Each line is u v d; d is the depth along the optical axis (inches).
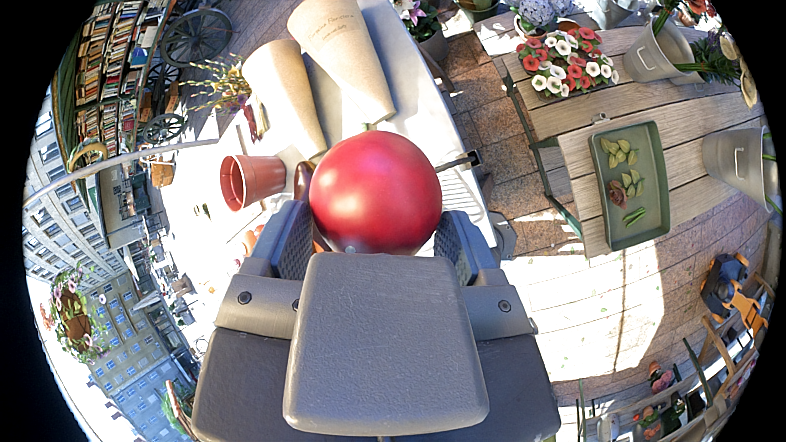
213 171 31.51
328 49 13.79
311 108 18.98
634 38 13.06
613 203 15.07
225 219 33.19
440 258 2.01
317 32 13.03
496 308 2.64
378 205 3.69
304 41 13.87
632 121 12.40
